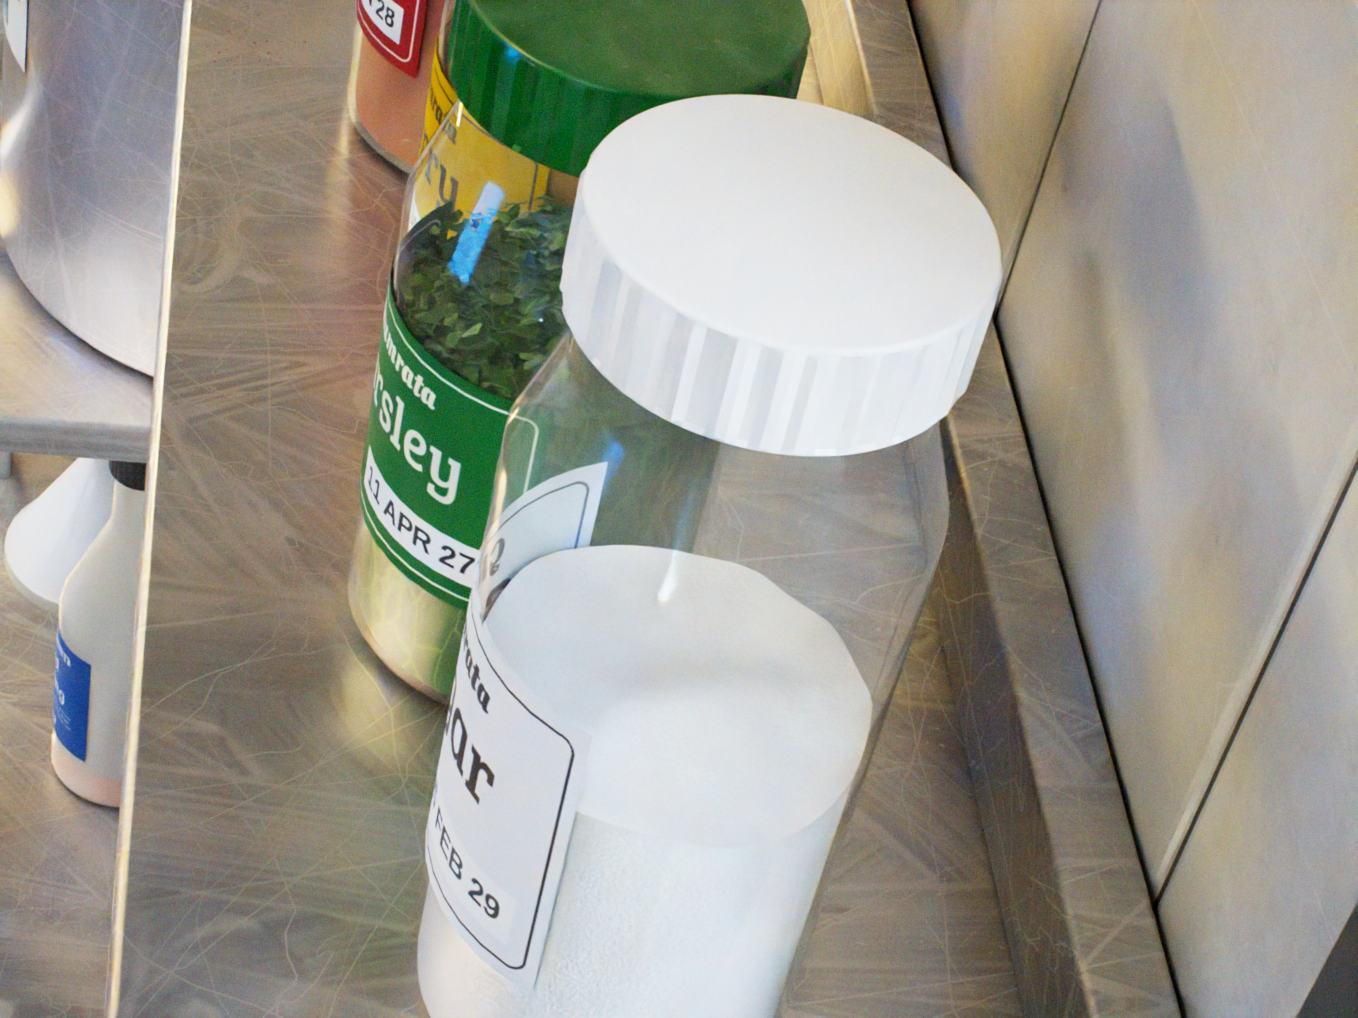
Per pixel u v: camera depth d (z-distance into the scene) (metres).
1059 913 0.586
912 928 0.618
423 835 0.613
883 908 0.621
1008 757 0.628
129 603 1.265
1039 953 0.597
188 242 0.752
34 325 1.187
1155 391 0.618
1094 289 0.664
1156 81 0.633
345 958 0.584
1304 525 0.533
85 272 1.153
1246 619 0.558
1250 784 0.549
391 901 0.598
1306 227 0.544
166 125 1.085
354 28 0.843
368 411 0.714
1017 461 0.690
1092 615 0.647
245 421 0.703
